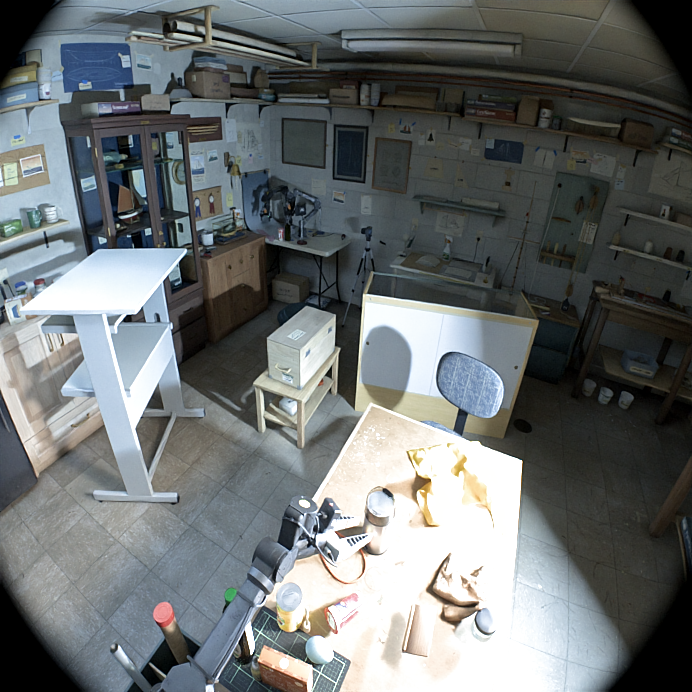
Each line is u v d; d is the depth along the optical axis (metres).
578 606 1.714
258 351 3.573
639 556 1.922
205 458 2.444
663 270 2.944
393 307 2.507
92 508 2.031
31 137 2.026
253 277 3.919
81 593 1.618
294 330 2.516
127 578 1.727
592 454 2.639
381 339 2.628
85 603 1.581
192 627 1.582
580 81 2.687
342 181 4.083
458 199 3.591
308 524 0.697
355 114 3.740
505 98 2.891
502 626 0.988
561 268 3.374
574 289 3.383
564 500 2.290
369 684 0.865
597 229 3.106
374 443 1.586
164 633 1.050
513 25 1.787
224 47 2.109
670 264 2.775
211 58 2.977
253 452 2.520
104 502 2.077
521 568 1.908
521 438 2.770
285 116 4.101
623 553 1.948
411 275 3.514
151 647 1.480
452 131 3.384
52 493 2.069
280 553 0.638
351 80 3.625
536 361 3.370
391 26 2.216
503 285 3.696
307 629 0.955
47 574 1.652
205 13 1.819
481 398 1.941
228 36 2.140
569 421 2.952
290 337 2.435
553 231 3.264
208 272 3.298
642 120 2.628
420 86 3.344
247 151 3.995
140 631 1.529
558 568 1.900
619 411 3.079
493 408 1.909
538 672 1.466
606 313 2.846
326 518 0.739
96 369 1.685
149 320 2.374
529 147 3.133
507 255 3.569
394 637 0.965
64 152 2.263
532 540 2.052
